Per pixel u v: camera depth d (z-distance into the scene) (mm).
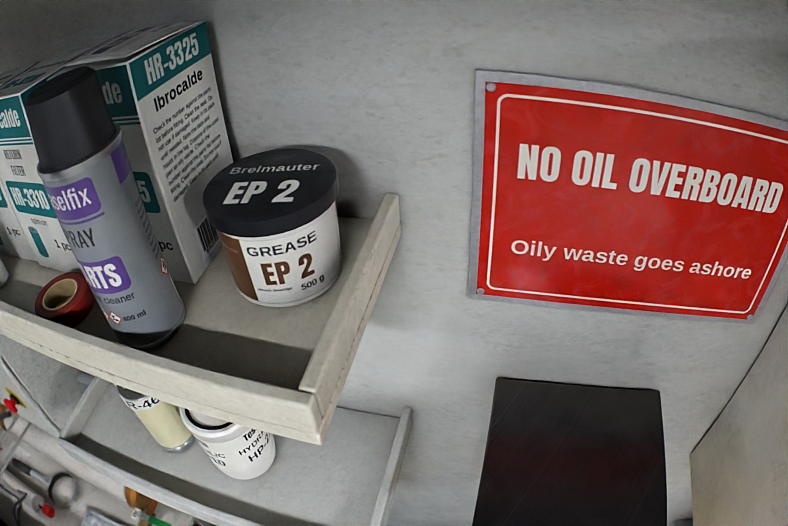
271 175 358
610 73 329
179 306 362
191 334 353
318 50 369
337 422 653
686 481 651
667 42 301
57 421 752
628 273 429
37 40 402
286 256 342
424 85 371
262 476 585
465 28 335
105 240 281
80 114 238
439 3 327
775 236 363
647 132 345
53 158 240
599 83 332
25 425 1084
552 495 435
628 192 380
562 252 432
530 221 421
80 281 376
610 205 392
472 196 419
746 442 435
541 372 544
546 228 421
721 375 489
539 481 449
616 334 484
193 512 526
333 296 381
